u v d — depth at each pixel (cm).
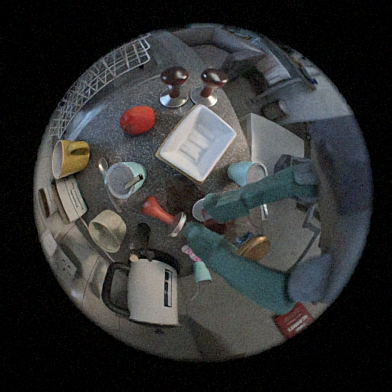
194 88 15.4
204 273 25.7
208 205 9.8
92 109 9.2
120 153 16.5
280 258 53.9
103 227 18.9
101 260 20.7
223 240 6.1
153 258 23.1
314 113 45.7
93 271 13.9
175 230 18.3
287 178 5.8
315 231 27.3
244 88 88.4
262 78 72.0
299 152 45.3
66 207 8.7
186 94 14.9
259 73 67.1
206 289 56.7
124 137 15.6
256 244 13.6
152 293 13.9
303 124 128.9
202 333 21.3
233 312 33.5
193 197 23.4
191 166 18.0
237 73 48.2
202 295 52.6
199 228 8.0
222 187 24.3
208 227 16.2
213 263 5.1
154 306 11.0
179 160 16.5
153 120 14.1
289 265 44.7
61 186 7.6
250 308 31.9
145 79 11.2
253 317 24.6
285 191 6.2
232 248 6.5
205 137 17.8
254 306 32.1
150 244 24.6
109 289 9.1
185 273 32.0
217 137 18.3
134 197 20.1
